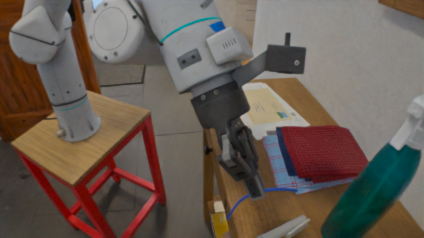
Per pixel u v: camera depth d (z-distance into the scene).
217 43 0.275
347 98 0.586
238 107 0.307
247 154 0.323
